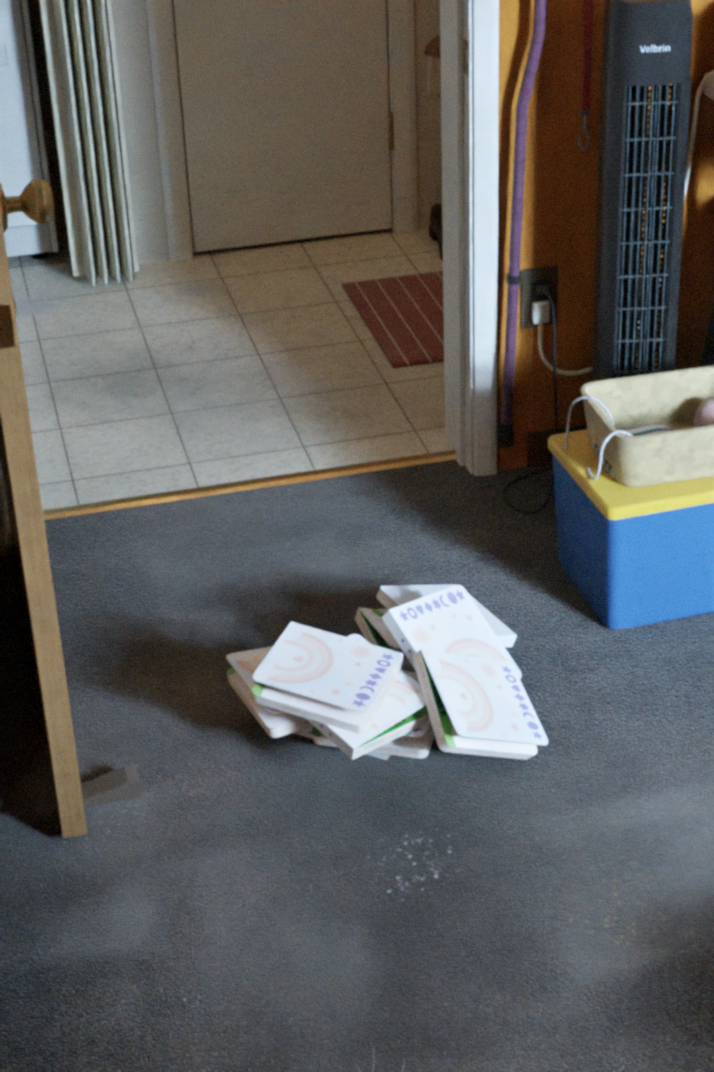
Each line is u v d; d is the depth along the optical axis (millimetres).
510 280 3304
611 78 3000
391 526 3381
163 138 4382
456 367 3486
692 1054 2251
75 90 4227
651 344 3259
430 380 3907
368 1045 2281
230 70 4354
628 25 2935
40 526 2376
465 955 2412
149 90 4329
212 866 2581
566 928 2449
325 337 4116
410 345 4049
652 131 3060
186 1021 2327
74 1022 2332
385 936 2448
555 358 3349
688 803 2665
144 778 2759
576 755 2771
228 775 2758
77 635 3103
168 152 4401
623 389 3098
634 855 2571
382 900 2509
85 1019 2336
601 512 2946
